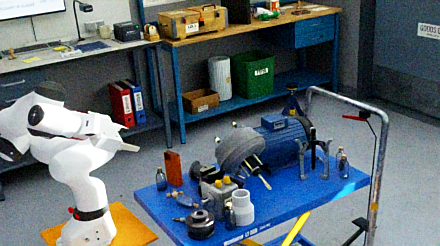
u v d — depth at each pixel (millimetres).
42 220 3302
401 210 3133
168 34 4000
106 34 3970
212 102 4422
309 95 2408
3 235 3173
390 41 4571
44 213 3379
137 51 4401
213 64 4490
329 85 5231
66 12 3956
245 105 4517
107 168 3920
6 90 3361
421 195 3274
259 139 1950
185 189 2066
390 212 3121
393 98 4711
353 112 4618
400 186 3392
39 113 1507
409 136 4083
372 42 4743
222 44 4840
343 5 4774
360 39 4703
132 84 4186
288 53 5302
